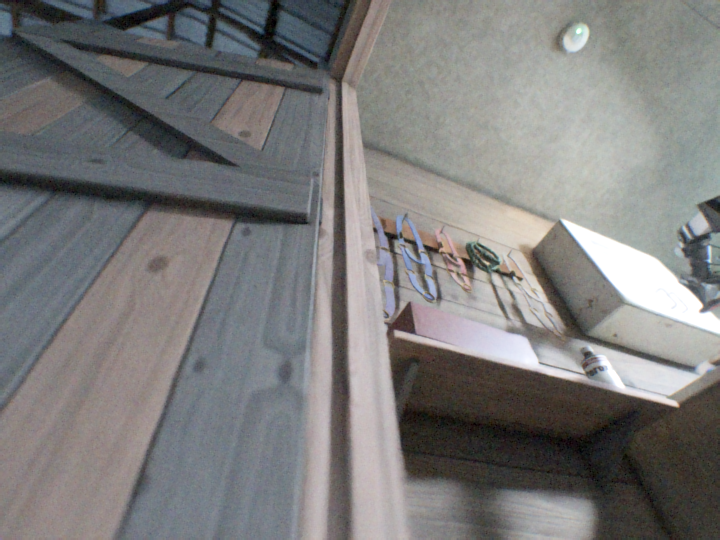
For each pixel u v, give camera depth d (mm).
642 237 2632
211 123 915
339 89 1476
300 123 1025
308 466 384
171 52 1234
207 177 677
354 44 1468
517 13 1748
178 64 1191
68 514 294
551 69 1910
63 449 328
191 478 331
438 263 1484
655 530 935
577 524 859
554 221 2513
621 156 2231
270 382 418
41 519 288
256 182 696
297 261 584
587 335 1535
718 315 2479
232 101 1056
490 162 2229
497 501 822
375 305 612
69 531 286
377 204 1645
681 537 917
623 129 2125
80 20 2119
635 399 916
